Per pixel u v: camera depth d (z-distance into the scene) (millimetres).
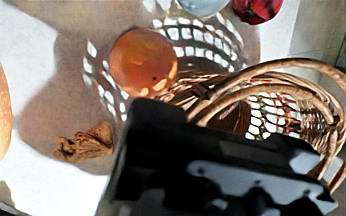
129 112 72
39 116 257
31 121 256
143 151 62
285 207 76
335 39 1781
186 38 289
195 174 61
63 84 252
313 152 89
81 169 310
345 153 1653
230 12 299
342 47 1819
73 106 268
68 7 224
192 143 73
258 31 332
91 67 257
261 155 73
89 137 273
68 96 260
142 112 67
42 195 303
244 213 68
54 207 319
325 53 1807
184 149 74
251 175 64
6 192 281
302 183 68
